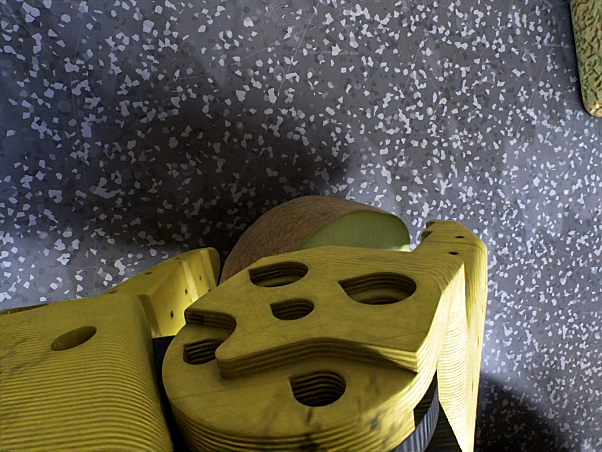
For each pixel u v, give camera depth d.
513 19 0.140
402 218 0.137
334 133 0.127
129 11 0.109
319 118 0.125
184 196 0.117
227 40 0.116
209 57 0.115
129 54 0.110
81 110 0.108
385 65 0.129
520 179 0.148
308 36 0.122
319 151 0.127
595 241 0.160
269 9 0.118
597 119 0.154
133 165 0.113
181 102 0.114
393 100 0.131
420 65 0.132
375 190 0.133
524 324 0.156
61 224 0.110
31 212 0.108
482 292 0.067
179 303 0.089
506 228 0.149
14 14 0.102
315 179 0.127
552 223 0.154
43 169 0.107
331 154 0.128
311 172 0.127
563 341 0.162
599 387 0.170
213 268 0.107
